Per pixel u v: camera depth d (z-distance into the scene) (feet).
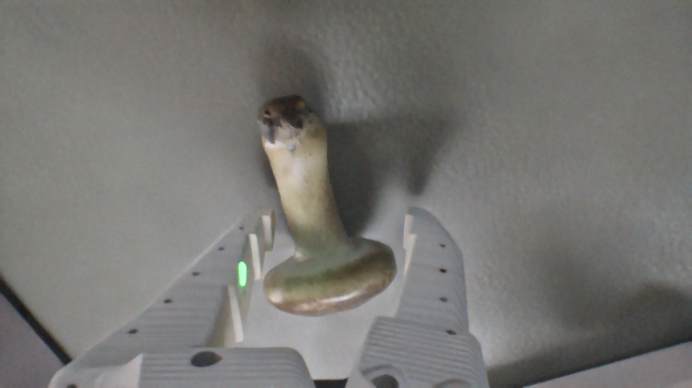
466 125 0.455
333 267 0.423
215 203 0.503
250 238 0.417
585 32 0.413
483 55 0.424
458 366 0.243
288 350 0.253
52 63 0.438
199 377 0.232
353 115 0.454
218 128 0.463
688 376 0.538
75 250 0.536
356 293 0.415
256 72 0.437
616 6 0.402
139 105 0.455
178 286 0.355
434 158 0.472
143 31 0.422
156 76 0.441
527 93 0.439
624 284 0.538
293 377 0.232
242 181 0.490
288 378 0.231
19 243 0.534
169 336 0.307
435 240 0.410
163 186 0.495
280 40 0.423
